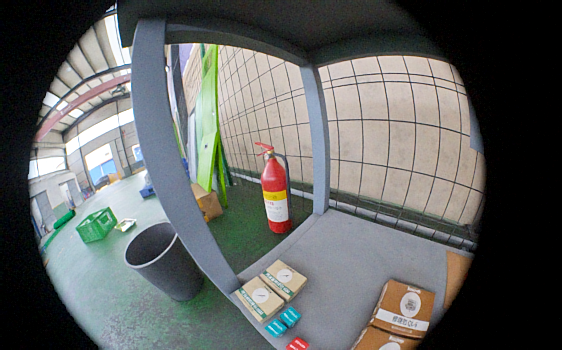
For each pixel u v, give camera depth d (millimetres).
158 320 232
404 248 195
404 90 300
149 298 319
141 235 384
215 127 857
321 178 429
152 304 295
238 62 1184
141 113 104
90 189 6948
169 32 82
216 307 334
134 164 10606
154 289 373
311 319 155
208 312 312
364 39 124
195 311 310
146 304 285
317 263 282
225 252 606
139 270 234
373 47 123
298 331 138
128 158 10011
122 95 7430
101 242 648
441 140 204
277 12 108
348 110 652
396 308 73
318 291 211
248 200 1093
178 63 3009
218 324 268
